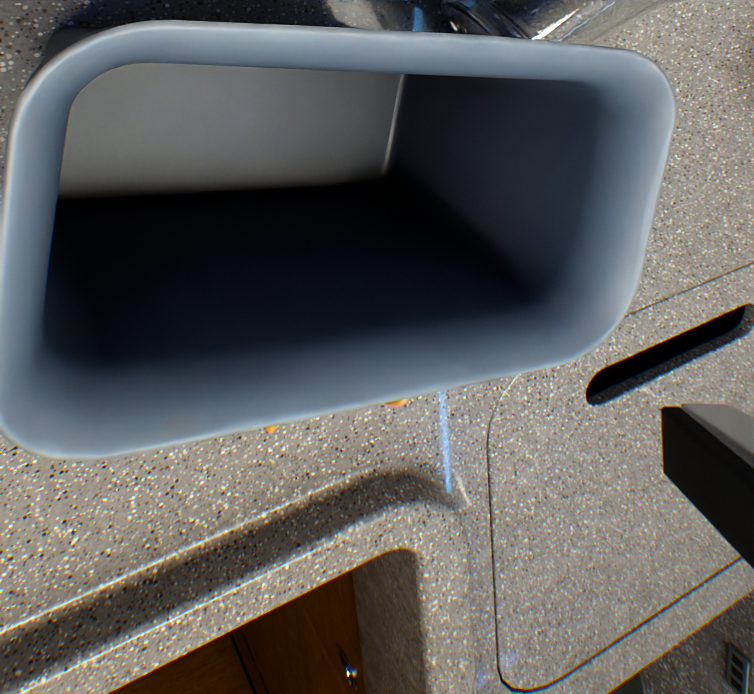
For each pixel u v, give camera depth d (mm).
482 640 495
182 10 321
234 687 987
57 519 339
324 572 380
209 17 327
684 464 66
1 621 336
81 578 350
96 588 355
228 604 356
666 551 579
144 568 364
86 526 347
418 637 435
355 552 387
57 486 336
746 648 750
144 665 340
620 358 507
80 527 345
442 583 422
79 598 351
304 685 786
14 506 329
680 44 473
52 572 343
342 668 630
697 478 63
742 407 590
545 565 512
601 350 496
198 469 369
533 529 499
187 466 365
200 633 351
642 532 558
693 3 472
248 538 381
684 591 602
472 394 447
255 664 1015
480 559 479
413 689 459
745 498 56
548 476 495
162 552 368
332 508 397
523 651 519
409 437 430
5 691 314
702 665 809
